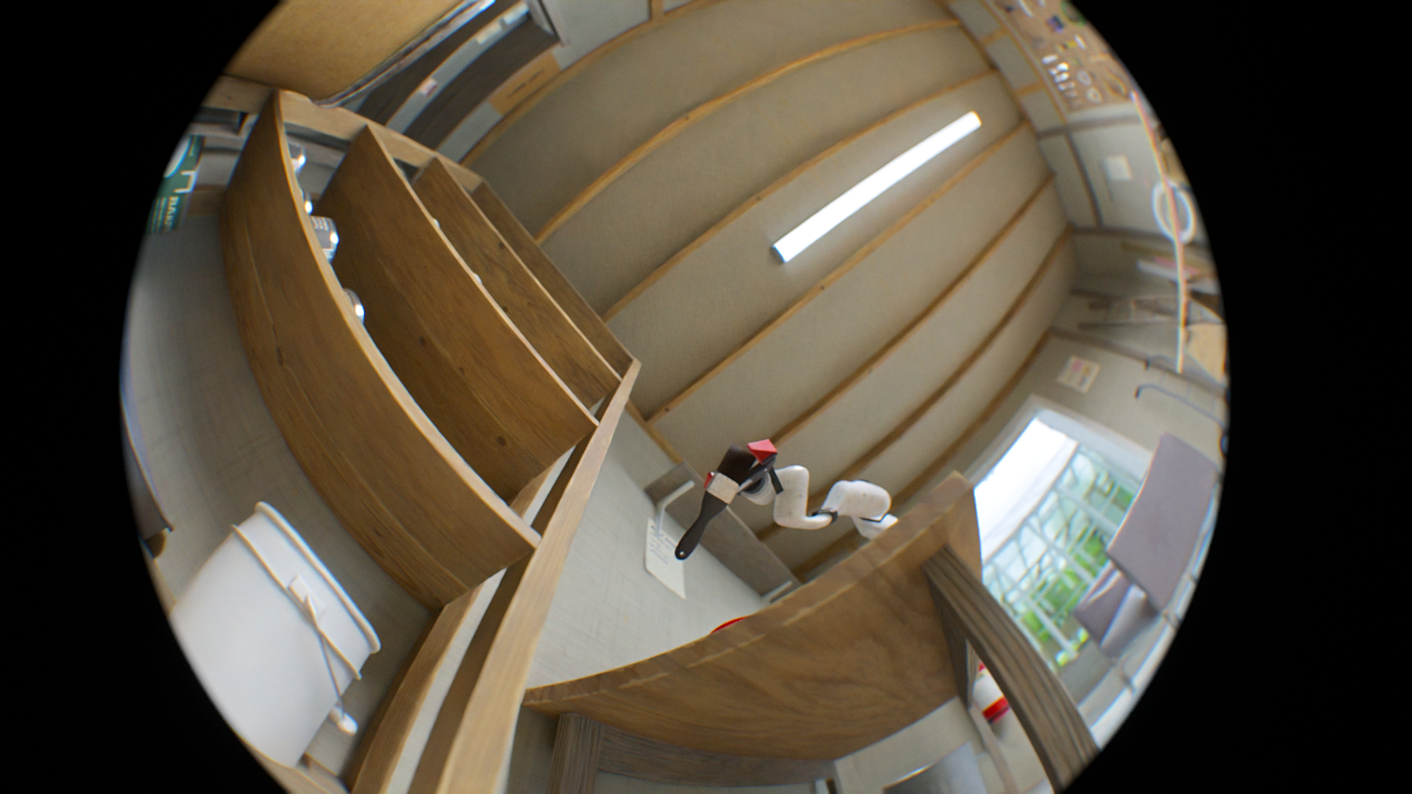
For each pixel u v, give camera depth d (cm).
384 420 25.9
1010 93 105.2
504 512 29.8
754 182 156.0
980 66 103.4
